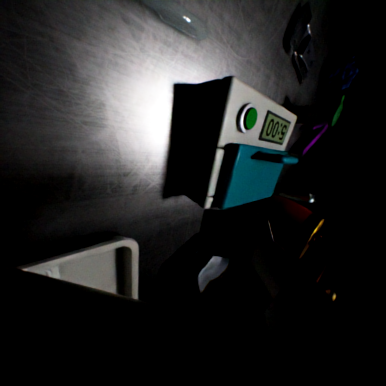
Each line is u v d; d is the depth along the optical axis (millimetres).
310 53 220
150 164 150
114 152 126
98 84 103
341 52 312
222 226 64
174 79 132
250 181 166
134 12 100
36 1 76
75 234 132
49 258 108
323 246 237
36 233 115
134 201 155
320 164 543
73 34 88
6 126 86
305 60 220
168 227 202
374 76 1452
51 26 82
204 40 134
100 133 115
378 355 312
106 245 128
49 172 105
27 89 85
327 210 334
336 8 1483
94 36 93
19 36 77
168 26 114
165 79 127
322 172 552
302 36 199
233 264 426
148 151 143
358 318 380
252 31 161
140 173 147
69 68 92
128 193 148
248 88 124
